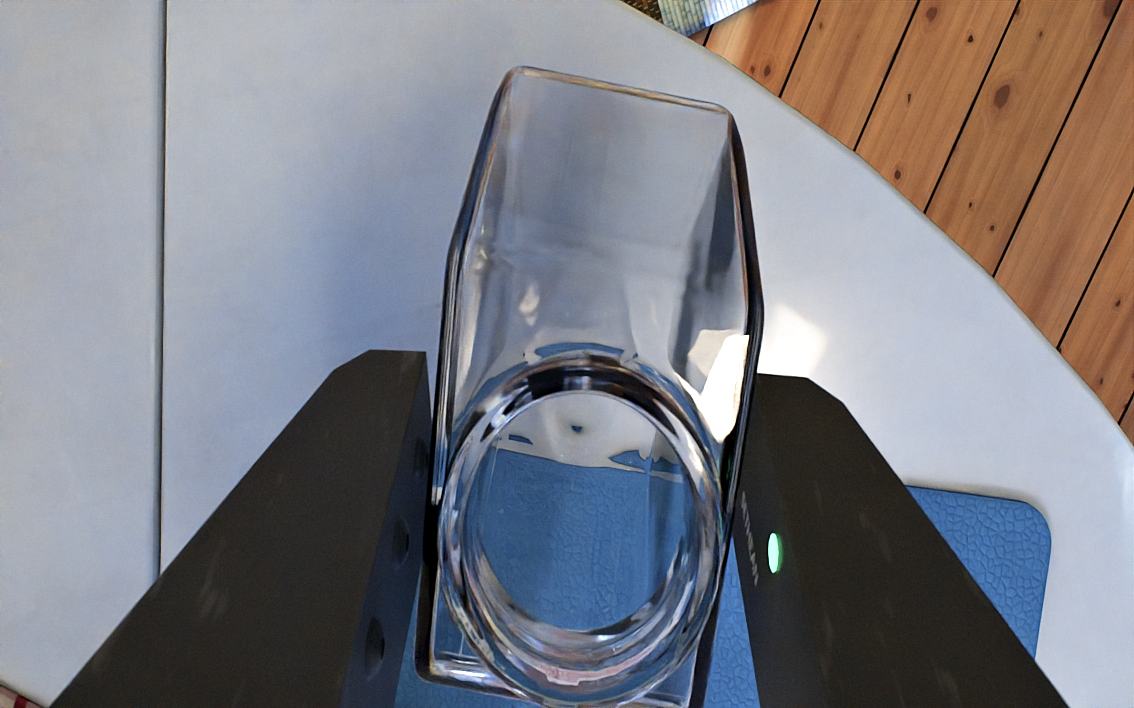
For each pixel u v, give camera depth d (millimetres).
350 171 303
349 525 95
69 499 325
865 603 91
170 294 312
